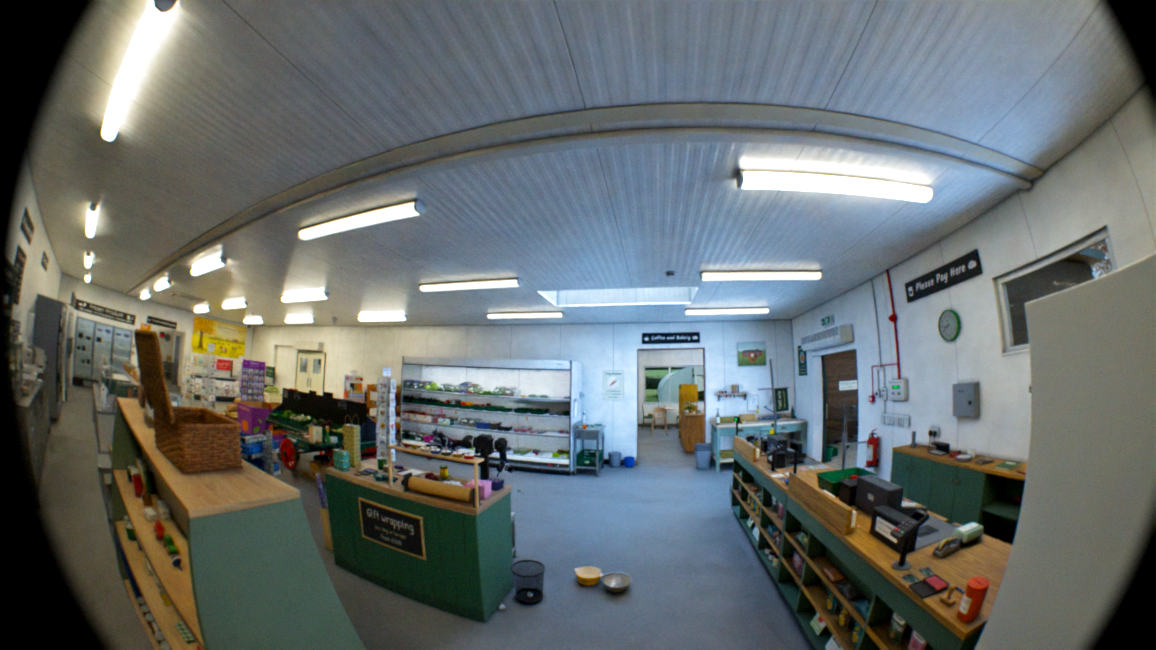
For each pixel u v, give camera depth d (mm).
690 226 2694
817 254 3111
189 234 2045
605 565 2724
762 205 2270
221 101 866
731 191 2125
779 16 853
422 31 935
